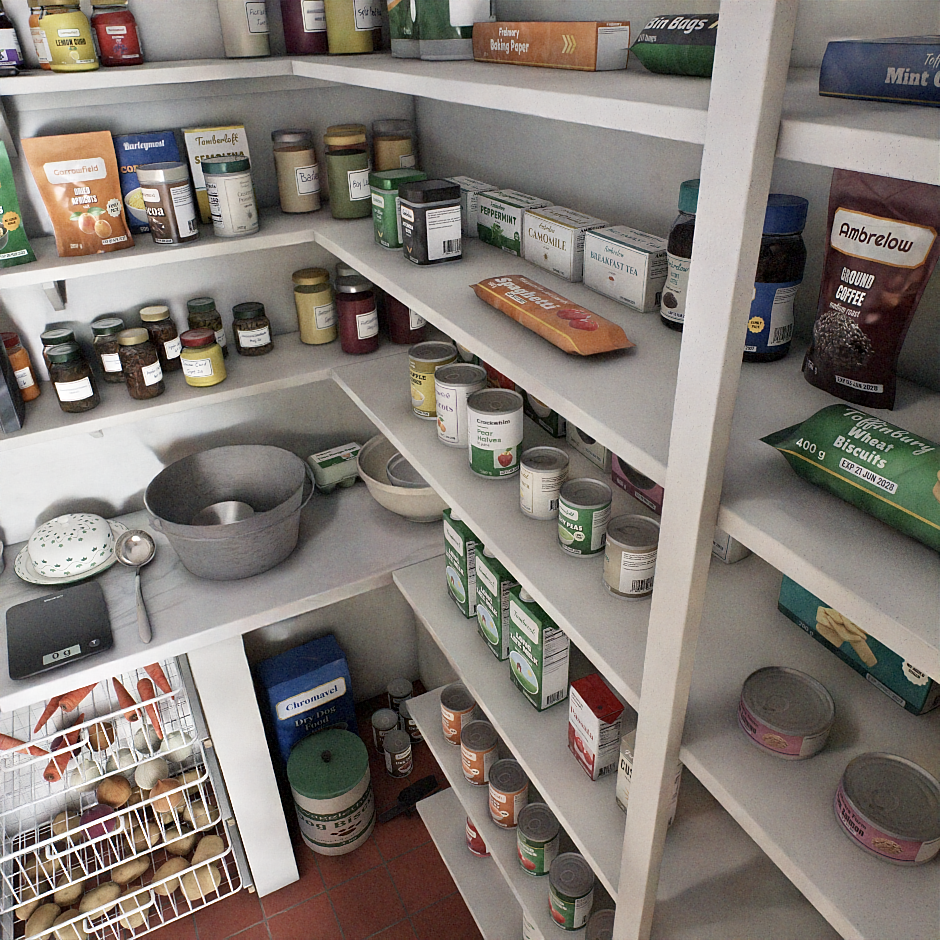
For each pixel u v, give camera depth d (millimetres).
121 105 1435
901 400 759
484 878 1765
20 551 1642
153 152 1407
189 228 1376
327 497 1817
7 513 1670
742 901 972
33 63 1349
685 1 936
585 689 1106
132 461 1744
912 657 487
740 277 514
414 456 1263
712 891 984
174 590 1541
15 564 1604
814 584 546
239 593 1526
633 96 615
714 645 871
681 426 600
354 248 1317
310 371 1577
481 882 1757
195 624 1452
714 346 545
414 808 2079
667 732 736
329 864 1955
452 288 1111
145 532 1622
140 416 1455
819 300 766
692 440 593
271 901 1879
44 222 1462
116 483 1750
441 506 1626
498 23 1000
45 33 1185
